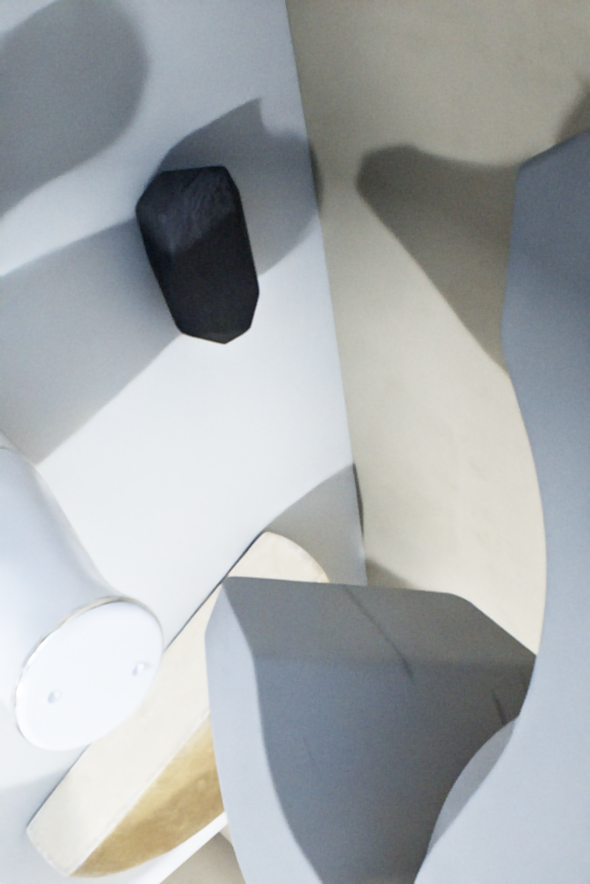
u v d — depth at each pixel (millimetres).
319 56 220
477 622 202
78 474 274
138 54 202
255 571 340
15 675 181
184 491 306
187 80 214
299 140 245
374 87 215
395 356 288
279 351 293
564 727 102
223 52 214
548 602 103
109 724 204
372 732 167
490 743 128
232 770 166
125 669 195
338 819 153
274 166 246
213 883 1144
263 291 273
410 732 171
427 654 183
